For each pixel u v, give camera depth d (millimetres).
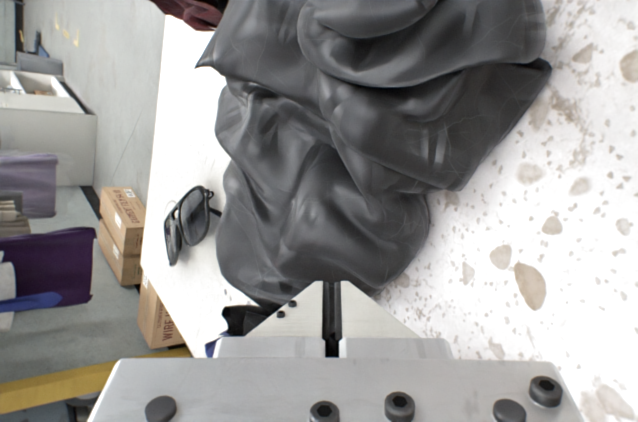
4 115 4208
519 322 254
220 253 338
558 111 236
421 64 221
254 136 312
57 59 5621
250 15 276
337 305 169
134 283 3451
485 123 245
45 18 6200
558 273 238
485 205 267
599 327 225
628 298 215
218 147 524
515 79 232
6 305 2544
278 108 309
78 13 4916
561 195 236
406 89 236
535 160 245
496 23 206
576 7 229
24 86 5387
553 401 113
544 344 244
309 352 141
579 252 230
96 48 4466
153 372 124
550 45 238
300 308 164
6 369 2662
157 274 679
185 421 112
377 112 231
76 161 4600
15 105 4291
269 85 284
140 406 116
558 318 239
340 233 275
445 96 224
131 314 3217
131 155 3800
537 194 245
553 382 116
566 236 234
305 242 282
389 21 208
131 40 3707
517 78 231
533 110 245
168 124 634
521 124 250
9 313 2646
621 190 216
